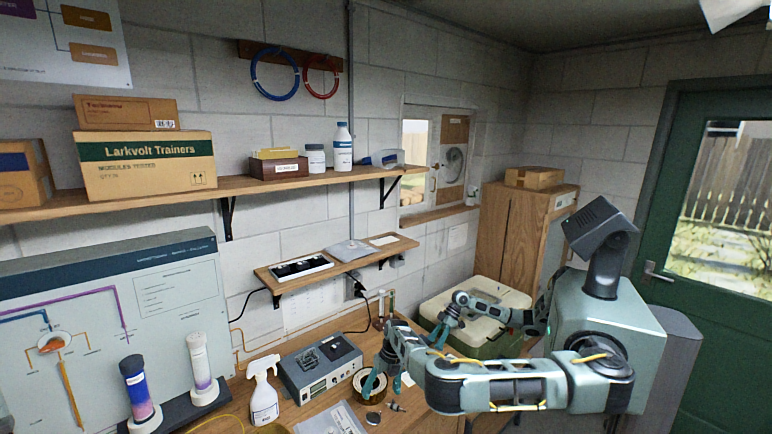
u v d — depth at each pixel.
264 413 0.954
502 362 0.657
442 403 0.602
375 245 1.318
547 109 2.036
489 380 0.621
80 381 0.747
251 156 0.998
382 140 1.342
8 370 0.662
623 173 1.785
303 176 0.958
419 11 1.294
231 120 0.937
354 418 0.990
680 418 1.771
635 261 1.810
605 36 1.698
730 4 0.553
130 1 0.738
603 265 0.784
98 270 0.723
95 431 0.790
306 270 1.067
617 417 0.880
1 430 0.654
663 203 1.675
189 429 0.948
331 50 1.098
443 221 1.770
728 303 1.549
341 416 0.989
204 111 0.886
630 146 1.741
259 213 1.057
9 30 0.630
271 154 0.920
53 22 0.666
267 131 1.014
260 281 1.114
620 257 0.764
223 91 0.906
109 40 0.728
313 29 1.039
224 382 0.954
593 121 1.854
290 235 1.152
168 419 0.833
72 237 0.762
